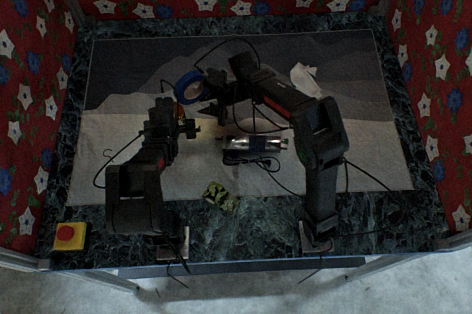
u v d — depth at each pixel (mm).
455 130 937
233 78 1205
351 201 1017
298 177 1047
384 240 969
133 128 1119
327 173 704
